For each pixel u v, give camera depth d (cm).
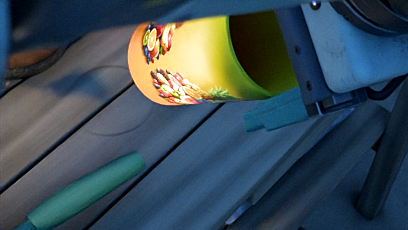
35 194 71.4
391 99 183.9
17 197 71.1
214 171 73.5
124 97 78.3
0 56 9.7
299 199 133.5
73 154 74.1
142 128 76.1
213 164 73.9
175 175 73.0
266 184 84.0
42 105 77.4
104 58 81.2
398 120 138.4
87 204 66.5
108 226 69.7
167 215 70.5
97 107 77.5
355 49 33.7
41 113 76.8
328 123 90.2
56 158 73.8
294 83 48.0
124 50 82.0
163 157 74.8
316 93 36.6
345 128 142.7
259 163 74.2
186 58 47.3
